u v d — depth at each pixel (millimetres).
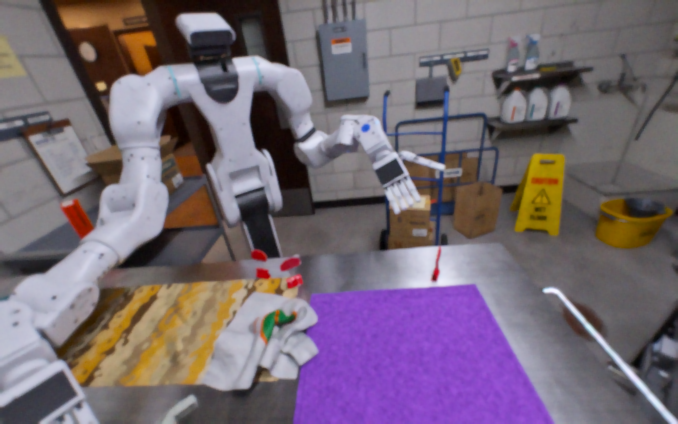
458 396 473
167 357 605
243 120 906
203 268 870
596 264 1881
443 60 2312
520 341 549
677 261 1020
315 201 2978
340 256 847
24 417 381
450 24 2198
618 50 2245
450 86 2409
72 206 982
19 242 1160
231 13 2110
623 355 1349
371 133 785
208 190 1721
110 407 525
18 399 393
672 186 2173
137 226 662
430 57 2305
